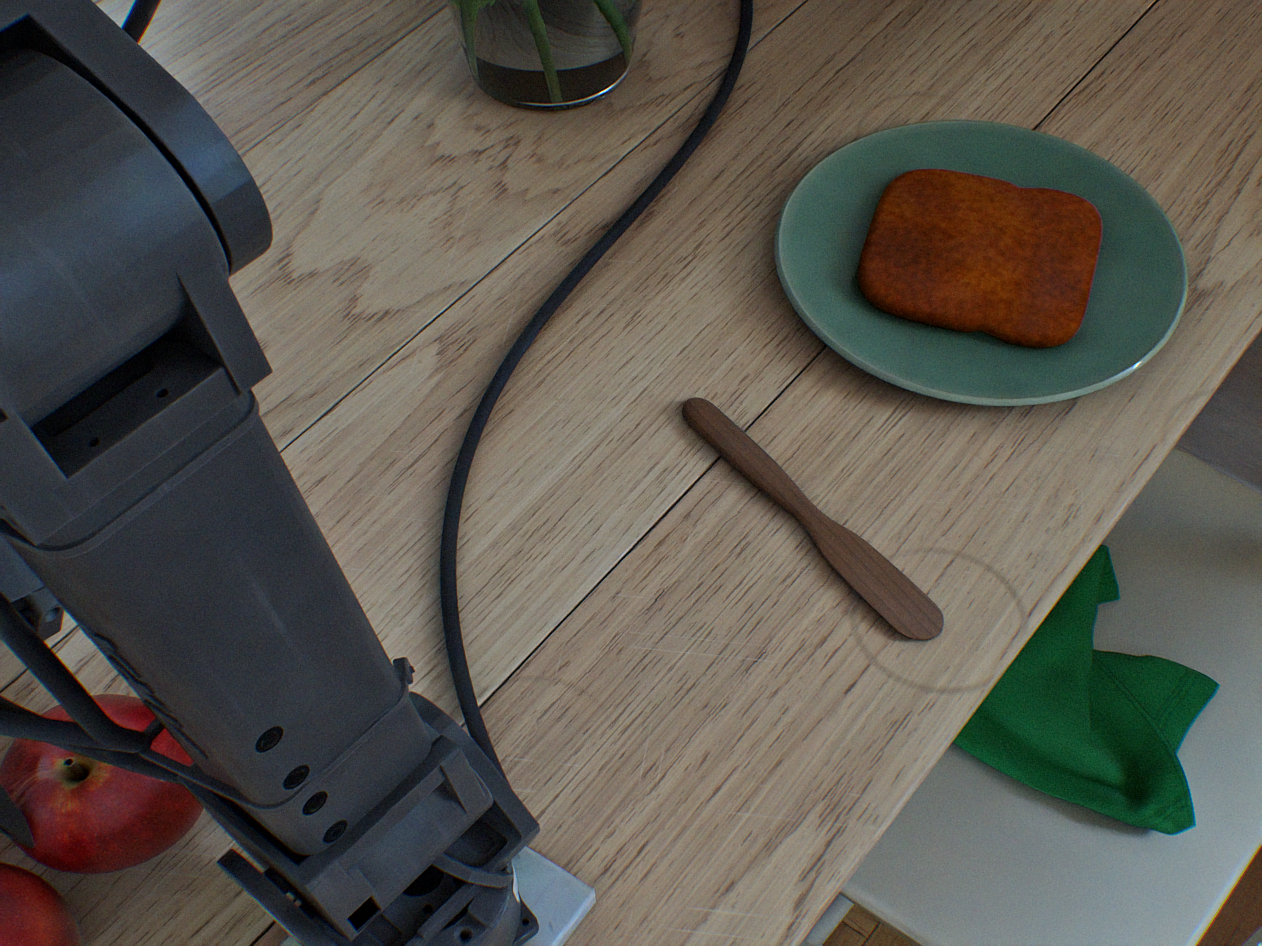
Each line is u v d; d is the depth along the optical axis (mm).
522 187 792
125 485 291
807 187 771
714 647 638
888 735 616
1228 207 787
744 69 846
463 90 835
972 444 699
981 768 911
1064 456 696
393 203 785
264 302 746
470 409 709
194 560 318
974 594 654
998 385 702
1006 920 858
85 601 311
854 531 672
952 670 633
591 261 754
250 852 475
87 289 254
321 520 674
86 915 572
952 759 914
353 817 426
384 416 707
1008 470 691
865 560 657
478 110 825
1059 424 706
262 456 317
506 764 608
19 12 257
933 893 867
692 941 567
